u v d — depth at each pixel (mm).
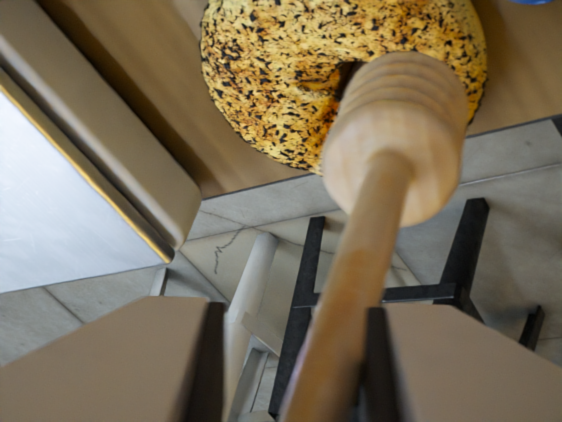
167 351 98
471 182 1835
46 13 469
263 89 423
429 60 176
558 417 84
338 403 107
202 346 105
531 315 2070
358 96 165
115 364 94
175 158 537
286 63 408
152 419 82
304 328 1892
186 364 95
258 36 400
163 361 95
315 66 407
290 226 2085
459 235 1833
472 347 100
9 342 2859
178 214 517
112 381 90
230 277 2291
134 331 103
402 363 95
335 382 109
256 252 2111
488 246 1954
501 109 446
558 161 1734
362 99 164
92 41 488
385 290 1847
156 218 511
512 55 422
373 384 100
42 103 468
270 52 405
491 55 425
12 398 86
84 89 479
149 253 514
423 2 381
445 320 108
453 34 387
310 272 1962
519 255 1947
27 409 84
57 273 555
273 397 1839
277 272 2223
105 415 83
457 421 83
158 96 504
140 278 2403
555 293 2003
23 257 553
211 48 421
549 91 431
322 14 384
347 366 112
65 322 2675
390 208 144
